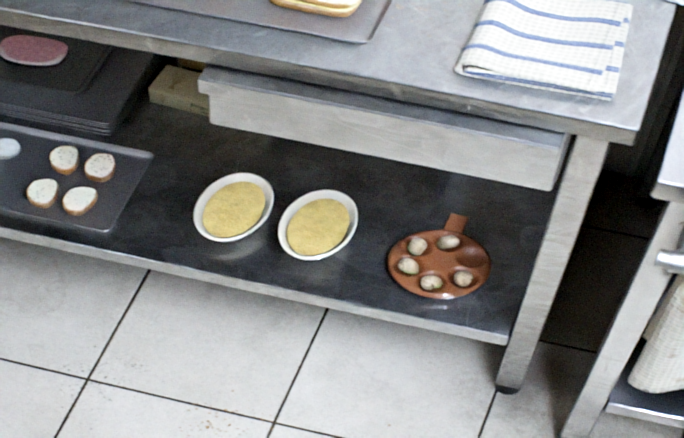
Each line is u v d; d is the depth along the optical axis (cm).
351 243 230.4
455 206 235.8
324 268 227.1
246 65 170.7
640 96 166.1
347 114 170.3
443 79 166.8
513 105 164.9
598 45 168.5
